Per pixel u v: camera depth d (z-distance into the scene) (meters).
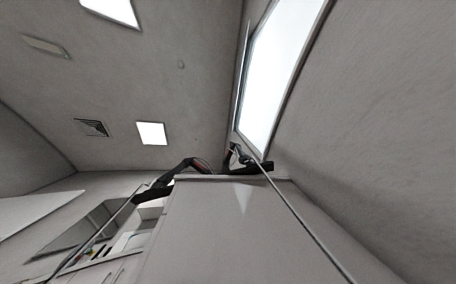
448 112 0.255
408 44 0.298
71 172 2.680
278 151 0.633
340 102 0.370
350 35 0.384
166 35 1.733
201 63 1.895
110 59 1.839
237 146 0.802
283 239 0.306
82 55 1.828
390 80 0.303
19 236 1.751
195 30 1.725
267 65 0.908
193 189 0.433
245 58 1.367
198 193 0.416
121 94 2.049
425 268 0.278
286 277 0.252
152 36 1.734
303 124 0.480
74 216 1.891
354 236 0.345
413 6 0.309
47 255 1.555
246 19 1.452
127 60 1.843
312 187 0.435
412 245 0.282
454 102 0.253
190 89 2.066
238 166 1.462
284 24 0.763
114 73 1.913
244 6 1.597
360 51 0.355
